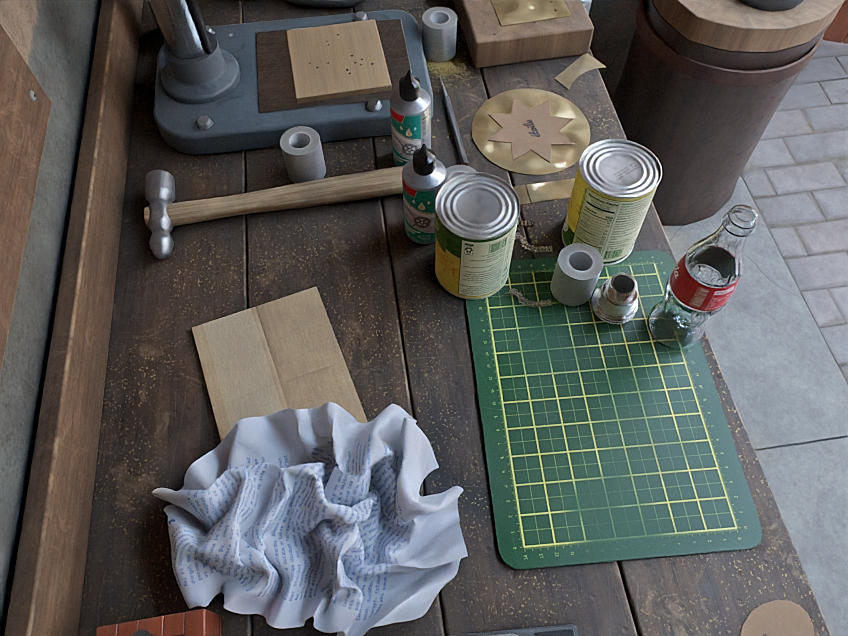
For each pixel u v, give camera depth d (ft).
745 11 4.267
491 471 1.876
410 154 2.358
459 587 1.733
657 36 4.620
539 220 2.340
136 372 2.039
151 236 2.219
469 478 1.877
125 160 2.440
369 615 1.653
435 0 2.959
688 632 1.682
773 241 5.790
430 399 1.998
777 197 6.046
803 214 5.943
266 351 2.060
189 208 2.268
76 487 1.755
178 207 2.268
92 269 2.030
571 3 2.738
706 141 5.055
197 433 1.941
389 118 2.462
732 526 1.804
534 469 1.880
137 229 2.313
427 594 1.633
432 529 1.800
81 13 2.431
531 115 2.590
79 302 1.914
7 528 1.571
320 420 1.812
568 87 2.674
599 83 2.692
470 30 2.682
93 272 2.035
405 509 1.680
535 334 2.098
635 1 5.518
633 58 5.097
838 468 4.778
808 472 4.762
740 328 5.351
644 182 1.994
